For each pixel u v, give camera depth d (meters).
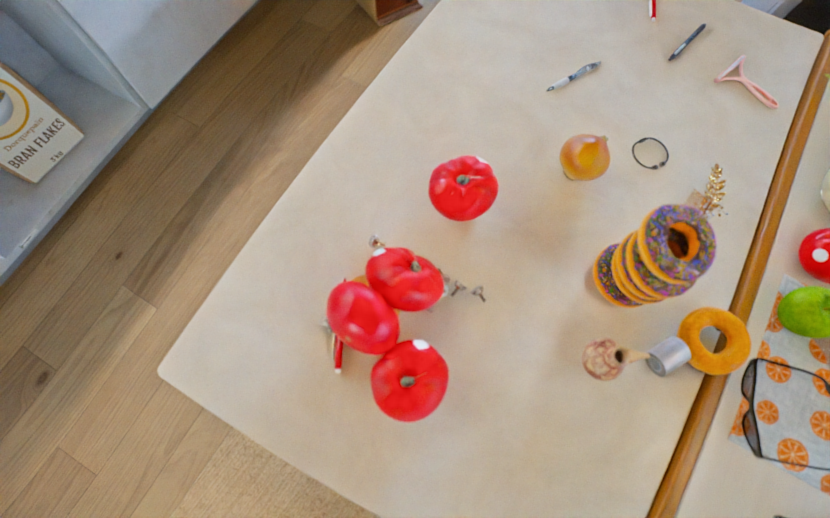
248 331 0.644
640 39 0.826
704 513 0.568
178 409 1.311
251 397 0.617
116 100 1.499
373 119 0.754
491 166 0.731
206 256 1.457
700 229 0.529
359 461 0.595
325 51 1.717
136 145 1.580
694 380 0.634
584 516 0.577
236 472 0.852
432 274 0.611
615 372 0.591
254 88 1.659
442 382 0.576
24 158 1.306
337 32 1.748
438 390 0.570
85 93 1.507
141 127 1.603
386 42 1.735
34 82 1.499
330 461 0.594
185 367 0.626
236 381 0.623
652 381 0.633
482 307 0.662
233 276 0.668
